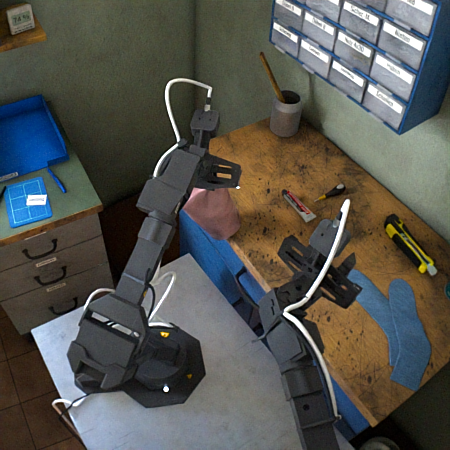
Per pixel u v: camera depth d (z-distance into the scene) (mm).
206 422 806
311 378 489
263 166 1224
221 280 1261
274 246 1002
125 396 859
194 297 1068
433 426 1100
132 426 802
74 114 1849
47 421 1371
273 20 1157
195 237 1361
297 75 1370
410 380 700
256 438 769
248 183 1174
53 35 1620
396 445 1175
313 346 491
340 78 1004
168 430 794
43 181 1388
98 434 787
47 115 1666
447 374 1024
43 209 1289
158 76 1954
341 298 620
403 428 1244
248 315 1147
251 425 794
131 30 1765
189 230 1394
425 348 749
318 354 484
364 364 744
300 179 1176
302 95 1375
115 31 1734
